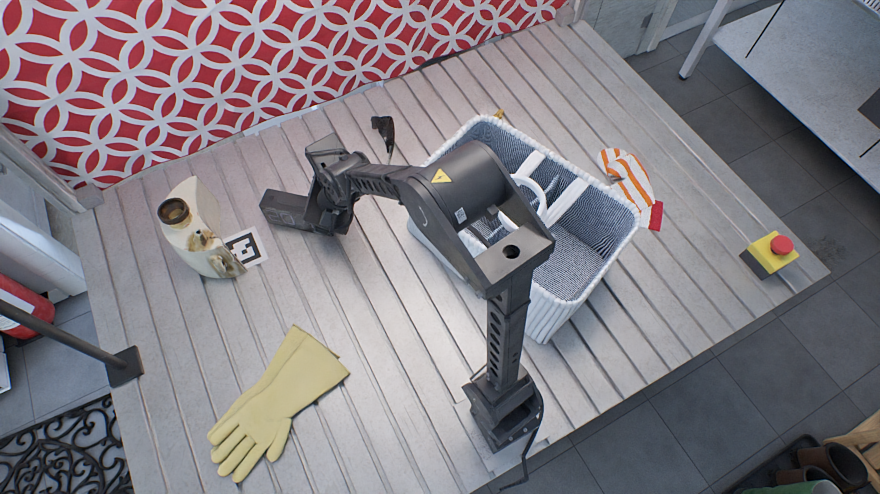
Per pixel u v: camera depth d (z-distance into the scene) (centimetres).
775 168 209.8
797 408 164.4
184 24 93.0
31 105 90.1
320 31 107.8
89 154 104.0
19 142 93.0
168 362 95.6
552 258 104.0
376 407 90.9
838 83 201.2
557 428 89.4
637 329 99.2
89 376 168.0
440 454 87.3
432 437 88.6
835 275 186.9
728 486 153.5
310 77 116.8
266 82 113.1
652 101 125.6
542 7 134.0
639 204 110.7
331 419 89.9
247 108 116.1
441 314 99.2
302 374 92.1
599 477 154.6
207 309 99.4
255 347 95.9
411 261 104.6
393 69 126.5
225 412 90.3
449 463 87.7
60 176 105.7
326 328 97.7
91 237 106.8
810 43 211.9
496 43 134.9
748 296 101.3
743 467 156.0
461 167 45.6
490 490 152.9
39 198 185.5
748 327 177.3
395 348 96.0
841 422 162.3
